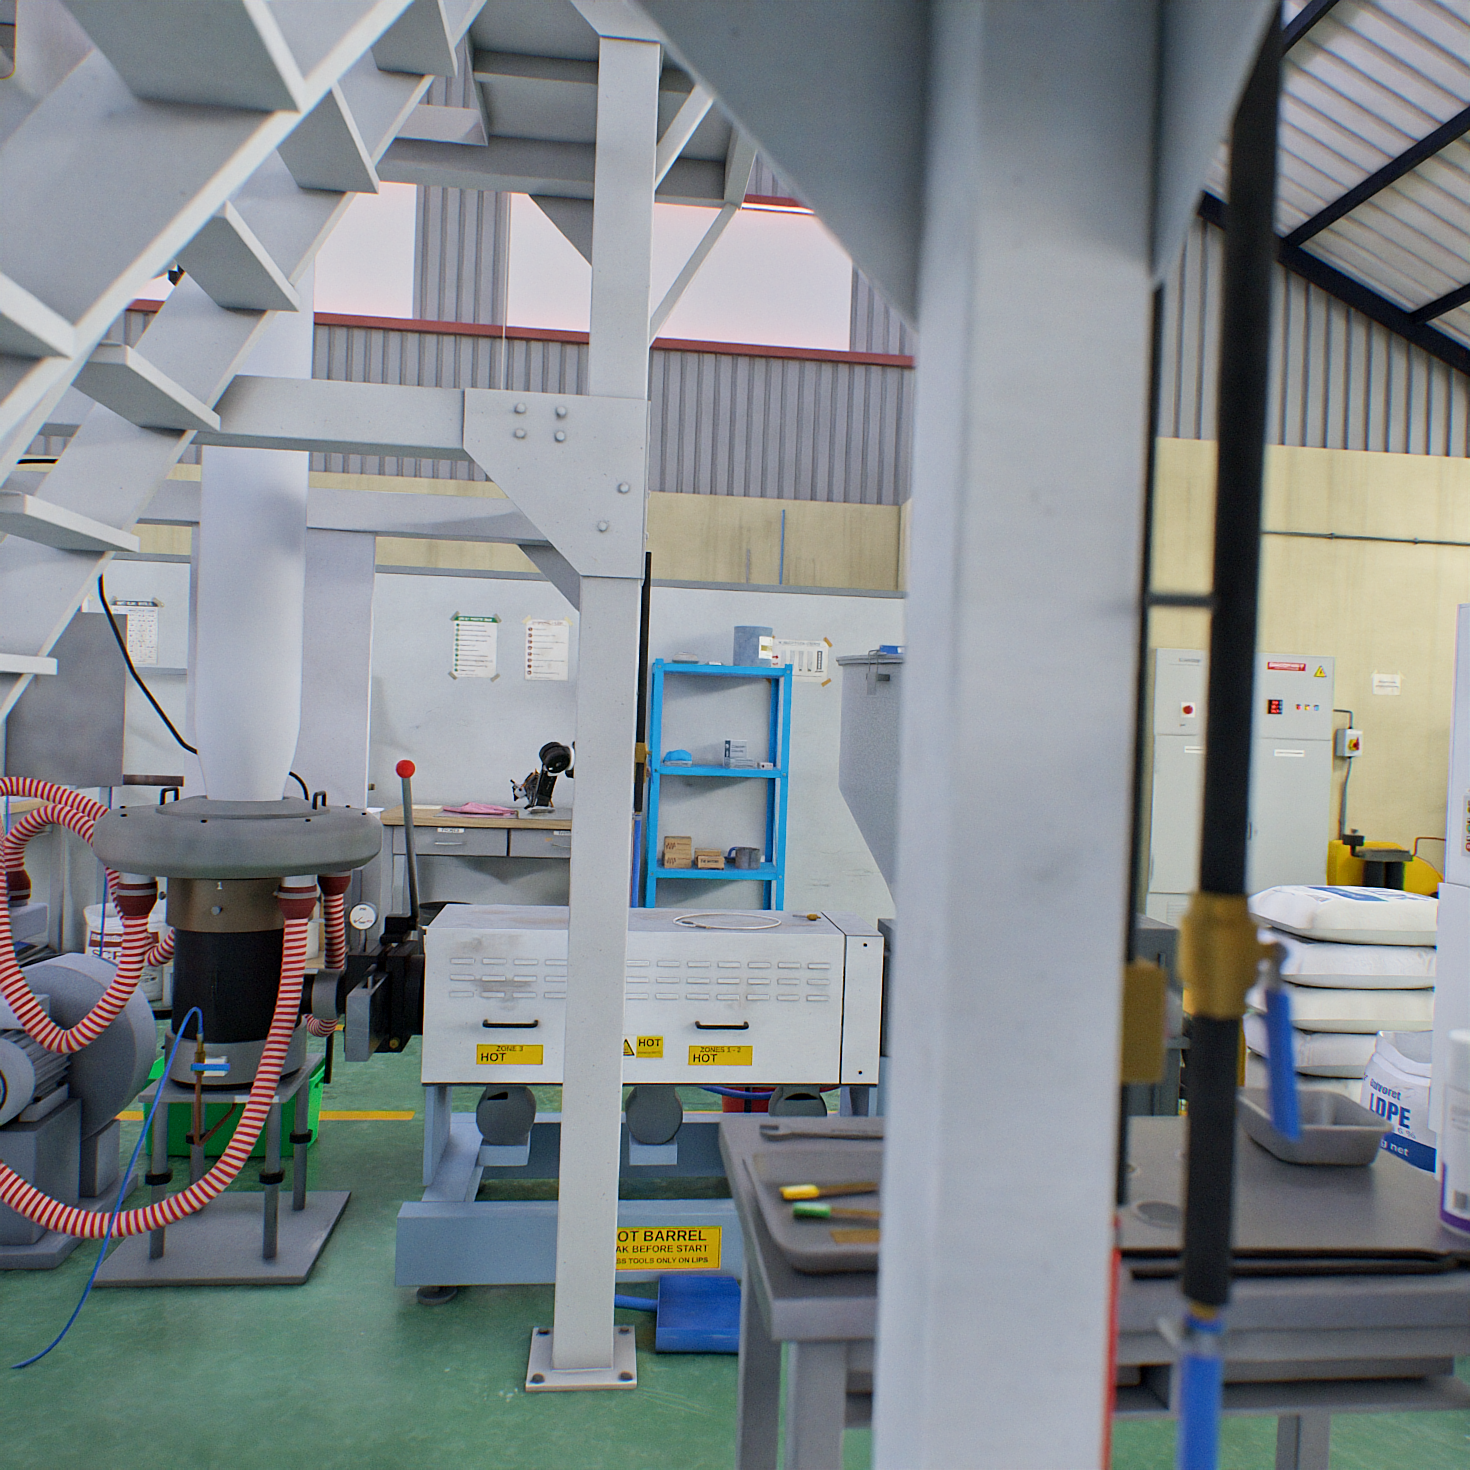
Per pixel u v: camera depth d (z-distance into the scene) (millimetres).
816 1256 1008
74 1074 2968
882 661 2851
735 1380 2335
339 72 1094
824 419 10174
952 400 599
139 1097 2676
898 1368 635
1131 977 686
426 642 5581
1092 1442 599
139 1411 2160
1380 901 3664
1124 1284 1018
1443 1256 1084
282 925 2763
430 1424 2154
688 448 10045
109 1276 2620
